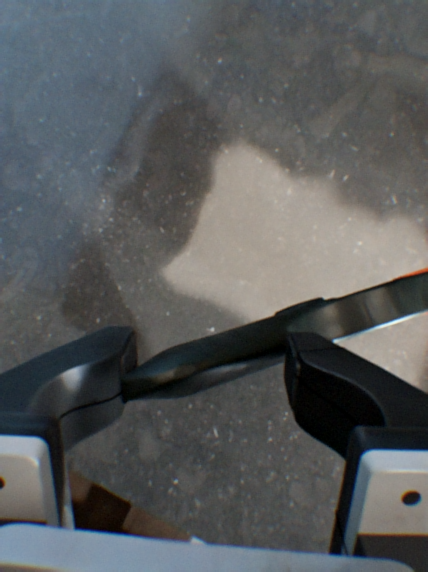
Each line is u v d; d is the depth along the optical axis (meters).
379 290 0.148
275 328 0.138
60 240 0.232
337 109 0.238
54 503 0.069
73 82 0.247
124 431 0.216
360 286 0.223
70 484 0.982
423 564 0.060
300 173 0.233
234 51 0.246
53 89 0.246
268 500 0.209
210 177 0.235
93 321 0.225
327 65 0.243
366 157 0.234
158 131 0.240
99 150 0.239
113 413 0.120
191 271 0.227
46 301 0.227
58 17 0.254
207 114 0.241
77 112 0.243
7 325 0.226
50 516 0.067
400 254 0.225
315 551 0.204
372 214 0.229
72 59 0.249
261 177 0.234
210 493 0.210
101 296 0.227
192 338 0.222
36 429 0.067
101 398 0.115
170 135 0.239
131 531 0.962
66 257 0.231
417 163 0.232
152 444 0.214
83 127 0.242
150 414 0.217
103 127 0.241
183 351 0.116
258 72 0.244
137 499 0.211
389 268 0.224
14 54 0.251
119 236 0.231
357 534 0.065
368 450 0.065
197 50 0.247
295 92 0.241
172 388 0.110
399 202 0.229
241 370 0.127
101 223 0.233
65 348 0.118
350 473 0.070
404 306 0.148
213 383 0.121
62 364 0.108
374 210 0.229
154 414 0.217
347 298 0.149
